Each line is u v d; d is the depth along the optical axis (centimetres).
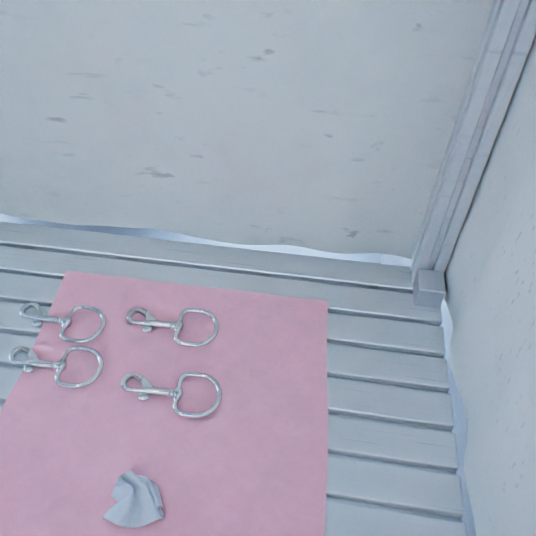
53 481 72.1
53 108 86.0
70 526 68.8
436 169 82.7
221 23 72.7
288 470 72.5
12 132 90.7
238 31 72.8
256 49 73.9
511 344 64.1
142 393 79.3
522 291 62.3
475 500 68.1
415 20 68.7
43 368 83.1
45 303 91.4
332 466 72.8
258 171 87.3
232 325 87.2
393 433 75.5
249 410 77.9
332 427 76.2
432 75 73.6
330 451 74.9
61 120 87.4
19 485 72.1
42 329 87.6
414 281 90.3
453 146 75.1
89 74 81.4
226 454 74.1
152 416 77.8
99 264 96.0
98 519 69.2
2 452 75.0
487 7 66.8
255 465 73.1
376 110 77.3
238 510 69.4
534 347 56.6
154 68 79.6
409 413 77.3
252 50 74.1
